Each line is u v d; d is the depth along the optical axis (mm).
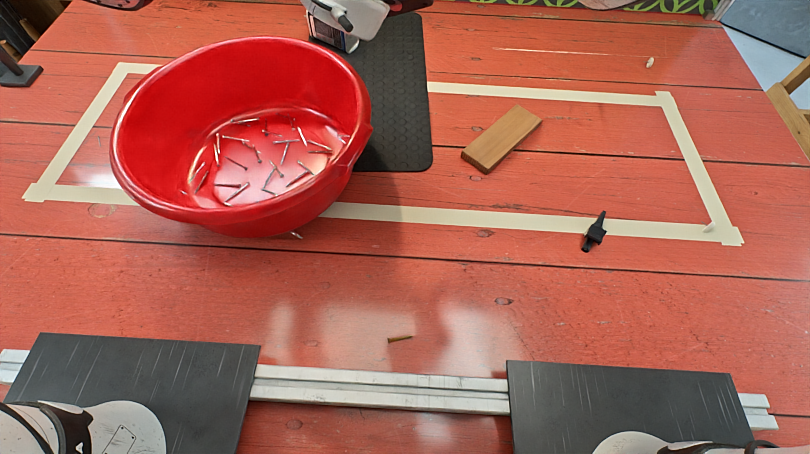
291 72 718
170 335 547
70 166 697
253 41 676
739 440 455
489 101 813
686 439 454
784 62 2194
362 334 554
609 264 622
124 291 579
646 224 663
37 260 601
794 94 2053
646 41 936
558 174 715
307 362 532
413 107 792
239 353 492
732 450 307
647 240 647
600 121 790
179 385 471
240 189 667
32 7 1962
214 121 740
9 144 720
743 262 630
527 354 545
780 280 614
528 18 974
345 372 489
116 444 378
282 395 473
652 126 786
